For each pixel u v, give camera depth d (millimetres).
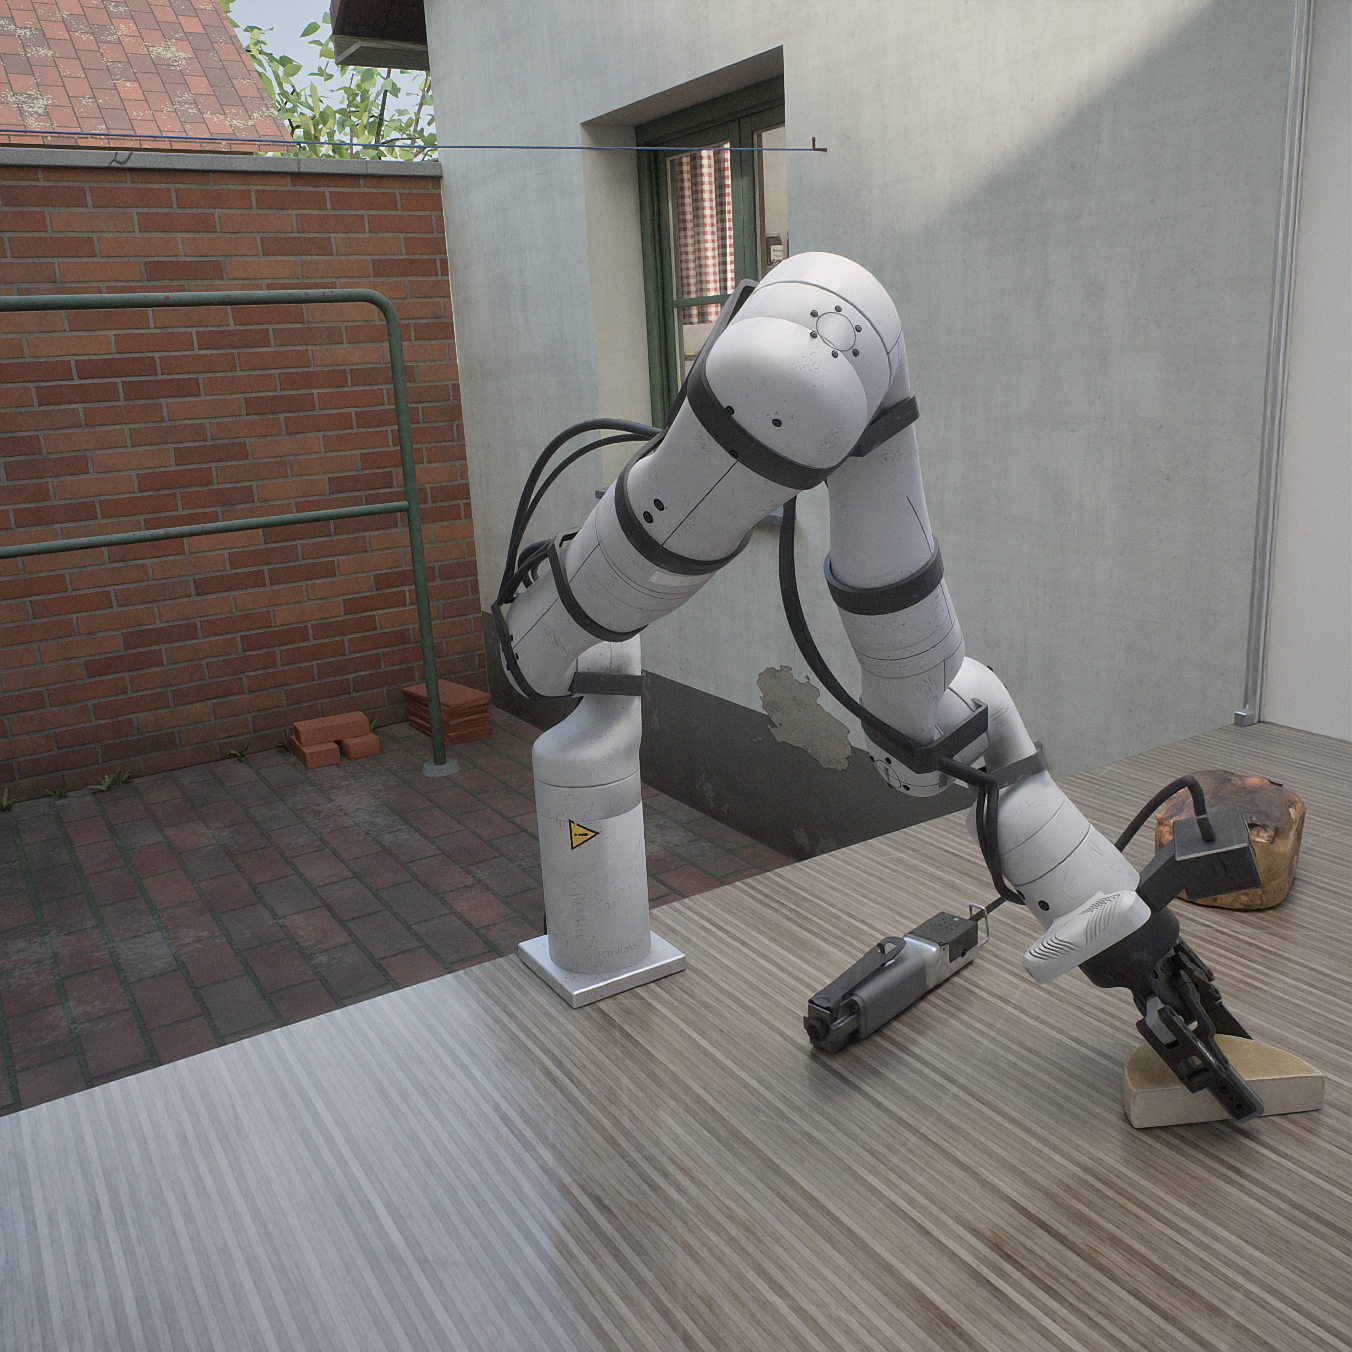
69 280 3968
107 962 2999
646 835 3603
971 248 2442
